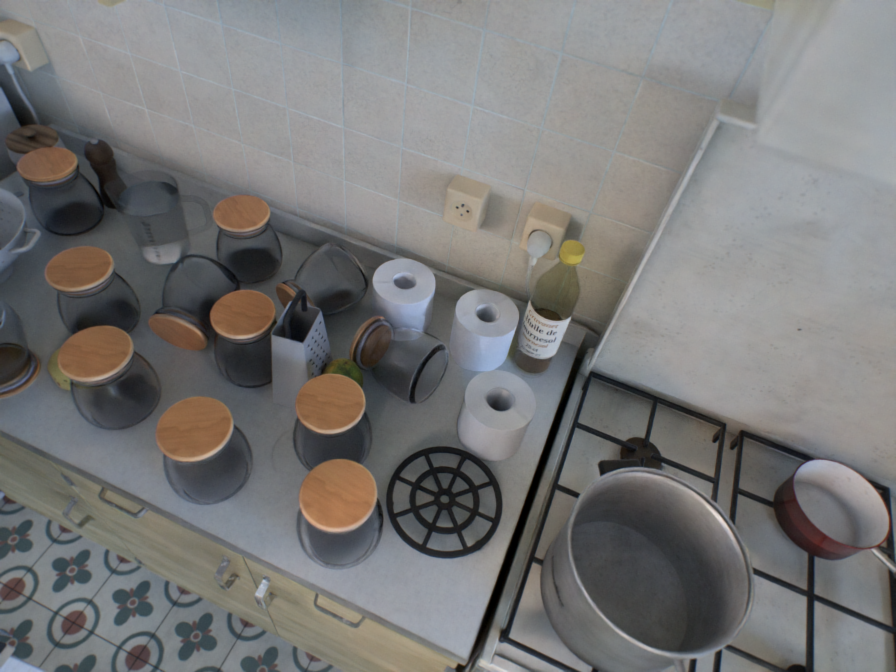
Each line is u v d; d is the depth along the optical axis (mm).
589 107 824
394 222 1125
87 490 1127
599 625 689
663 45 733
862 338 823
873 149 301
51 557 1634
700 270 848
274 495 899
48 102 1278
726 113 660
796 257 778
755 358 920
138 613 1571
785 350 888
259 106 1055
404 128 968
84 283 935
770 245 780
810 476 983
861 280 765
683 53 730
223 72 1033
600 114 825
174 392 990
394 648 1047
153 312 1089
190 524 860
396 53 880
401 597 828
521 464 976
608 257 989
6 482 1441
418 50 863
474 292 1068
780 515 939
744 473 1045
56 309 1070
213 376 1018
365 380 1046
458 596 837
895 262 732
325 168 1097
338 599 825
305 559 846
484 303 1054
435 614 819
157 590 1611
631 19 726
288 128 1066
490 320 1083
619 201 908
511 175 950
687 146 808
